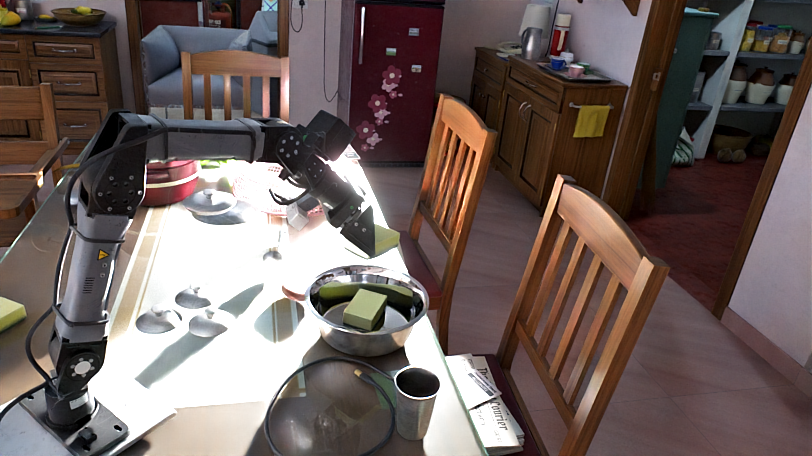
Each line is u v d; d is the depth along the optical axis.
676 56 3.481
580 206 1.301
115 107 3.950
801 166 2.288
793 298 2.330
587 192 1.292
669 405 2.153
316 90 4.452
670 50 3.197
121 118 0.783
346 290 1.221
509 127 3.948
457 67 4.611
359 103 3.879
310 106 4.493
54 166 1.962
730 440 2.019
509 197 3.825
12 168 3.592
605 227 1.195
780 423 2.116
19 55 3.509
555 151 3.406
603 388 1.140
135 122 0.765
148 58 3.911
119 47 4.038
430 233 3.260
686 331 2.596
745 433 2.055
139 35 4.071
